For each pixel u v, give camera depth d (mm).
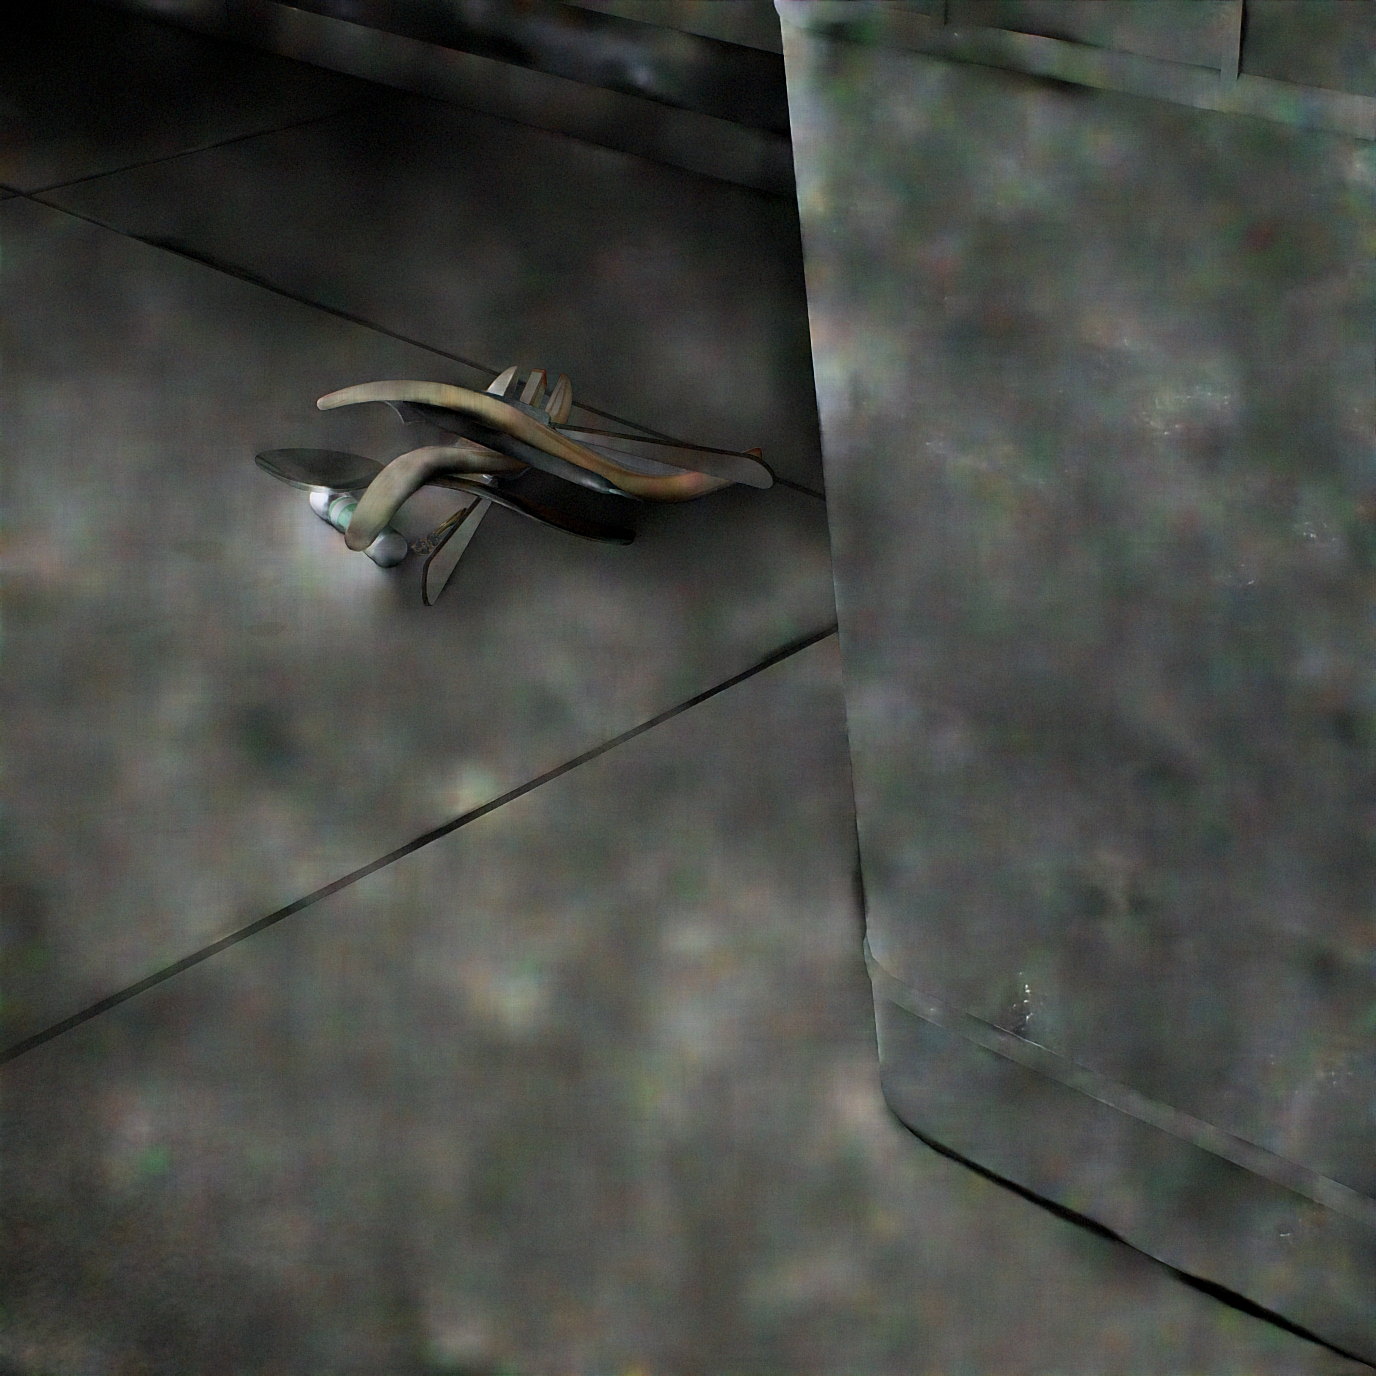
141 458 916
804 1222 540
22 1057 594
